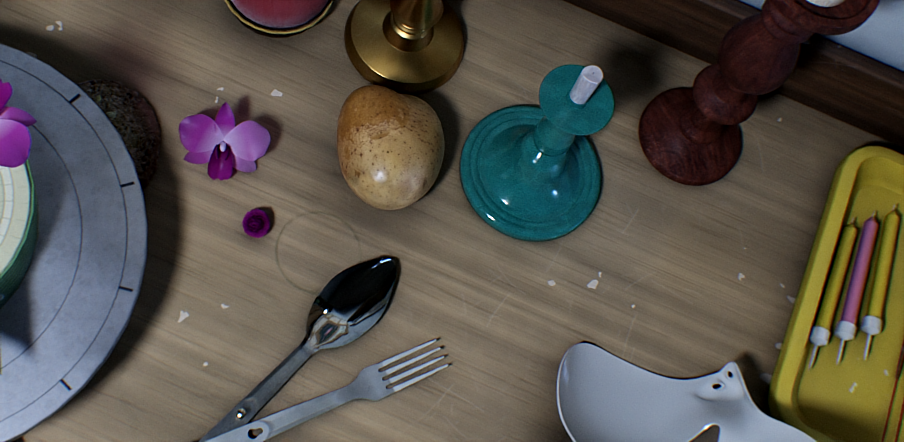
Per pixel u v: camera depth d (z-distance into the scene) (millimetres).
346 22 1037
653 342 975
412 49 1017
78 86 973
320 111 1006
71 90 909
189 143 959
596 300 981
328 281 954
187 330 924
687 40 1060
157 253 943
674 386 956
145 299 928
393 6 990
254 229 948
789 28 868
